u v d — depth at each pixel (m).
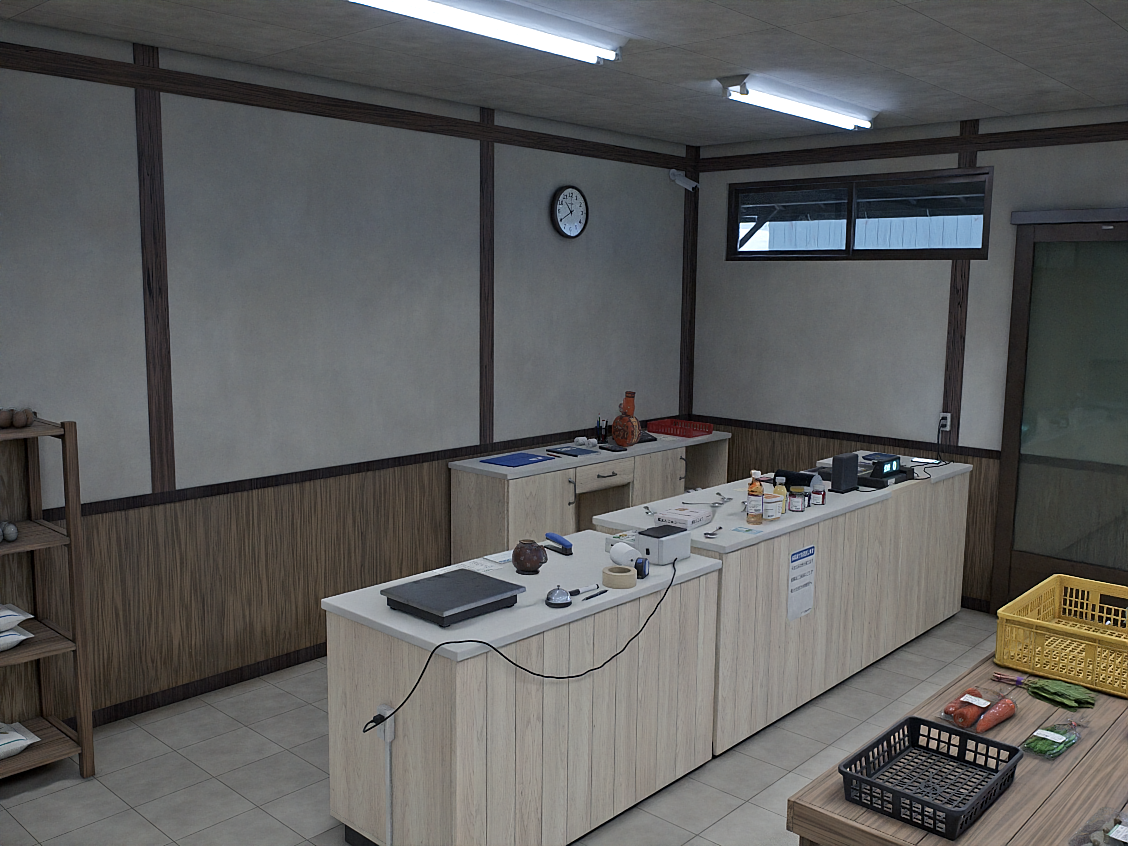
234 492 4.392
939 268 5.616
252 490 4.463
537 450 5.709
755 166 6.341
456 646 2.774
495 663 2.865
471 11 3.206
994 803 2.046
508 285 5.499
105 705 4.066
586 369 6.047
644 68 4.237
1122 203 4.972
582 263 5.927
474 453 5.427
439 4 3.090
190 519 4.259
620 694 3.317
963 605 5.688
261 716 4.162
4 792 3.523
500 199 5.393
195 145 4.114
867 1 3.194
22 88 3.617
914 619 5.079
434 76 4.460
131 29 3.680
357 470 4.867
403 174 4.903
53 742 3.645
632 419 5.832
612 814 3.350
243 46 3.928
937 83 4.469
